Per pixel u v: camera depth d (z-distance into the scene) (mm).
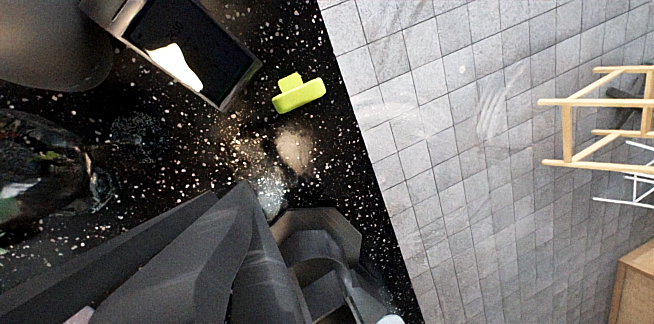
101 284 59
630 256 2244
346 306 266
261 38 284
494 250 1734
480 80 1261
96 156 278
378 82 1122
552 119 1482
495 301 1941
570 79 1420
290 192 355
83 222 295
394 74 1128
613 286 2411
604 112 1585
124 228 310
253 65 266
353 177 375
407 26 1075
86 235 301
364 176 380
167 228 81
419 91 1189
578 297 2290
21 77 205
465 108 1291
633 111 1659
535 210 1714
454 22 1126
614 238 2124
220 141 308
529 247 1834
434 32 1116
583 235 1978
